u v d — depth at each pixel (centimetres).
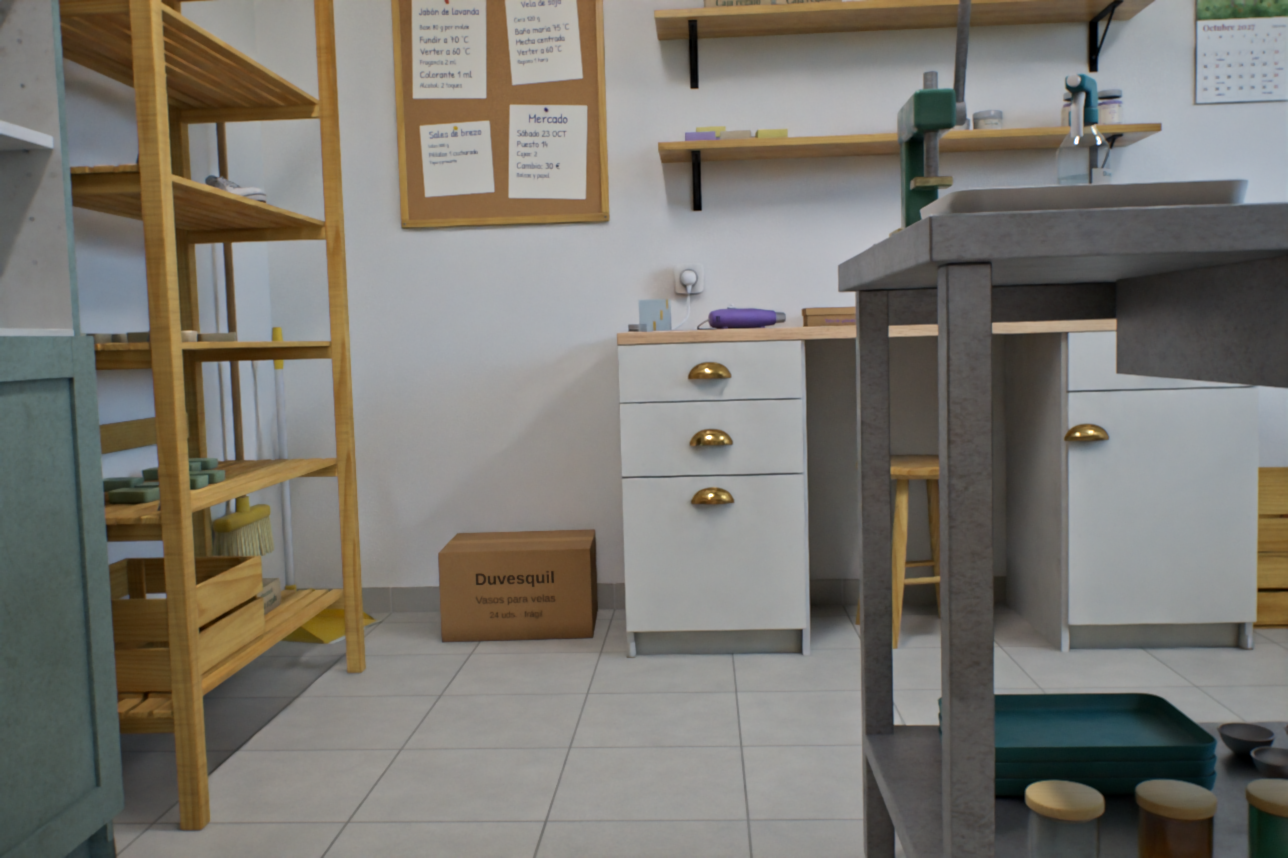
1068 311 152.3
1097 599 266.6
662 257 319.1
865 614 155.7
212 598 203.2
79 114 228.0
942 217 94.4
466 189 319.3
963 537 99.3
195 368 265.9
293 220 248.9
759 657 273.1
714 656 275.1
